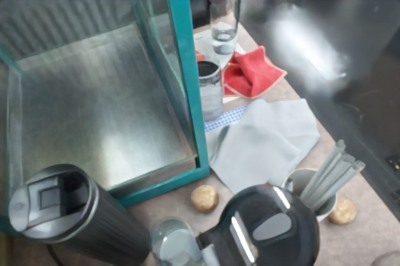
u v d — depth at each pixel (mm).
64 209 244
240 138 495
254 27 1885
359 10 1879
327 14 1888
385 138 1335
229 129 500
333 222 418
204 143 386
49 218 231
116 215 299
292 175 386
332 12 1895
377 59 1619
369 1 1922
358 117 1414
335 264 404
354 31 1769
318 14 1897
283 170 478
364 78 1550
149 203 484
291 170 480
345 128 1387
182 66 255
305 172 384
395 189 1197
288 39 1787
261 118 543
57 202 239
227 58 662
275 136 496
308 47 1729
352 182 468
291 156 483
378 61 1609
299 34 1803
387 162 1267
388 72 1557
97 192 259
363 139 1343
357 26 1792
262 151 495
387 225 426
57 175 256
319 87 1546
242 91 586
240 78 597
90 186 248
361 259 404
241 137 496
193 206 450
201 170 456
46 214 231
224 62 655
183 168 435
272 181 474
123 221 319
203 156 418
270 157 487
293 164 478
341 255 410
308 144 494
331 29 1800
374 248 410
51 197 241
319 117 1437
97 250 293
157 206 479
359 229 427
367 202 448
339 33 1772
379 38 1713
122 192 425
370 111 1427
